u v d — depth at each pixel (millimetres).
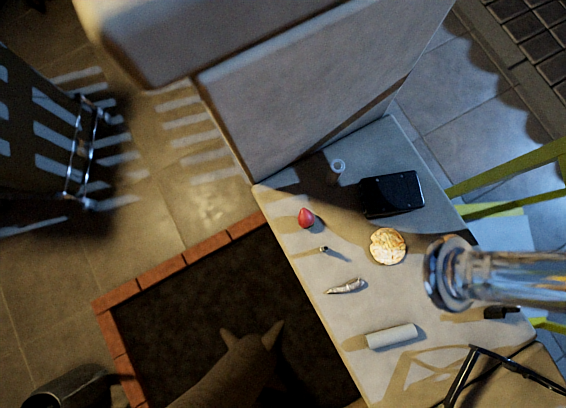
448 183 1339
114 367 1214
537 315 988
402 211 372
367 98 330
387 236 375
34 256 1309
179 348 1160
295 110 266
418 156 402
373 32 213
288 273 1206
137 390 1099
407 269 373
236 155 296
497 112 1402
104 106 1446
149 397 1125
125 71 140
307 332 1162
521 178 1337
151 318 1182
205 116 1424
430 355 353
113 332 1144
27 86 960
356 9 181
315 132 345
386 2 189
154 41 130
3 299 1275
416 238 380
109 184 1367
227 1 130
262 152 318
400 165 399
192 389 638
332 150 405
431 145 1375
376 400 345
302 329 1164
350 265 375
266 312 1180
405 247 374
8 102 897
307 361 1140
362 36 211
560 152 469
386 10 197
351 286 361
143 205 1345
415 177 372
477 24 1498
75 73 1485
